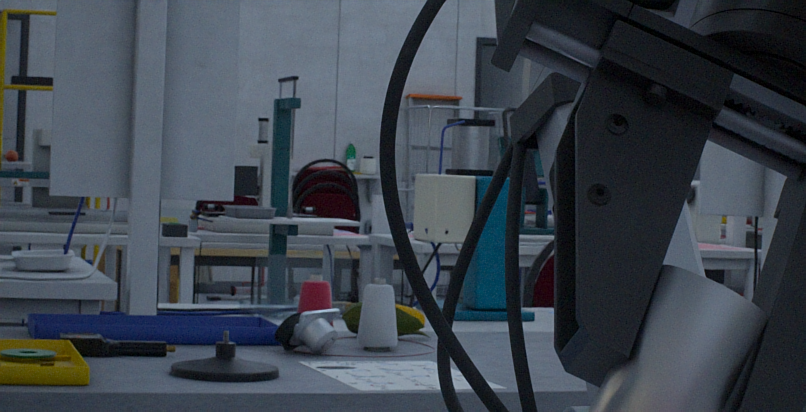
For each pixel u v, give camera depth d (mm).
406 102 13161
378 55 13081
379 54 13083
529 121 738
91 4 2901
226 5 2973
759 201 3305
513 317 692
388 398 2123
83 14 2897
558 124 717
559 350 410
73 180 2901
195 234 6258
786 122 429
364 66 13050
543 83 730
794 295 403
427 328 3173
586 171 408
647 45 418
